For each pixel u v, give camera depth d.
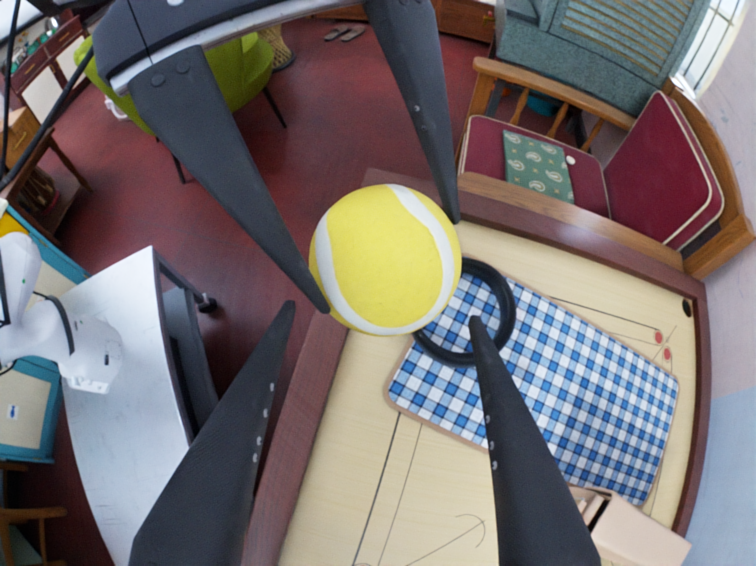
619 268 0.493
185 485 0.061
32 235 0.679
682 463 0.345
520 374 0.427
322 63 1.714
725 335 0.424
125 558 0.394
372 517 0.352
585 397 0.410
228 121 0.087
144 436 0.530
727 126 0.407
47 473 0.743
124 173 1.374
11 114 0.706
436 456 0.387
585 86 0.798
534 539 0.056
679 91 0.532
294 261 0.115
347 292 0.125
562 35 0.676
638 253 0.495
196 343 0.839
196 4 0.063
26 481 0.686
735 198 0.368
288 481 0.353
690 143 0.467
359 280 0.122
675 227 0.537
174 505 0.056
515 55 0.809
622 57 0.635
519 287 0.480
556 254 0.509
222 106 0.084
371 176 0.538
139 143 1.466
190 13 0.064
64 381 0.555
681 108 0.539
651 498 0.329
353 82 1.619
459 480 0.373
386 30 0.105
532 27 0.695
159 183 1.332
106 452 0.502
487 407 0.095
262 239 0.106
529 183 0.832
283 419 0.386
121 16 0.052
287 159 1.369
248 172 0.096
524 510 0.063
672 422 0.379
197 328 0.860
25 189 0.945
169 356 0.625
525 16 0.695
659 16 0.436
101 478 0.473
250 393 0.087
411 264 0.120
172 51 0.071
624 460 0.363
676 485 0.329
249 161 0.095
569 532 0.055
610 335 0.448
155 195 1.302
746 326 0.357
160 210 1.266
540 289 0.482
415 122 0.130
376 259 0.119
